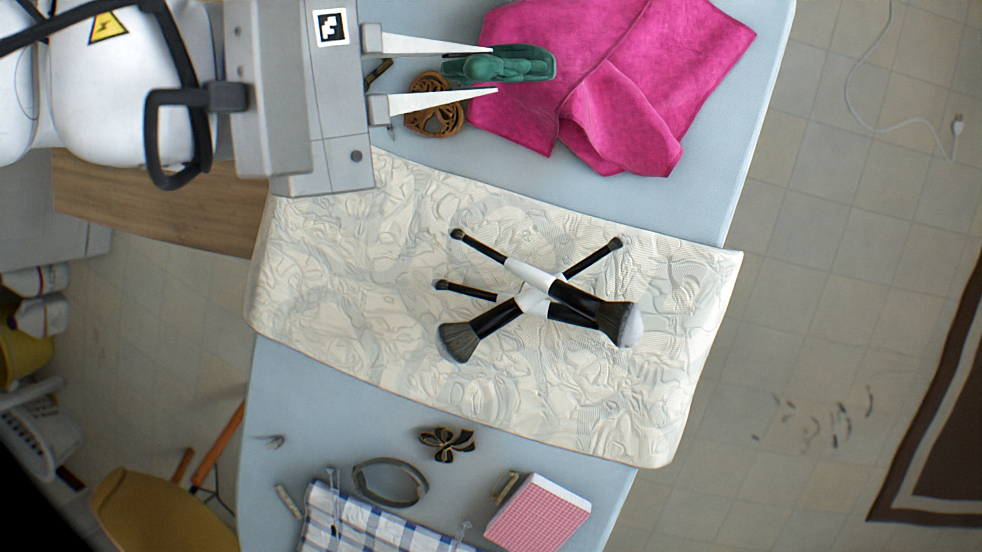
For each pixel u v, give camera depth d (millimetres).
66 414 1278
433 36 574
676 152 535
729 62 562
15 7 220
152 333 1361
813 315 1376
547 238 545
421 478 502
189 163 271
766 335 1371
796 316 1376
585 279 540
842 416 1332
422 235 546
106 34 227
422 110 565
